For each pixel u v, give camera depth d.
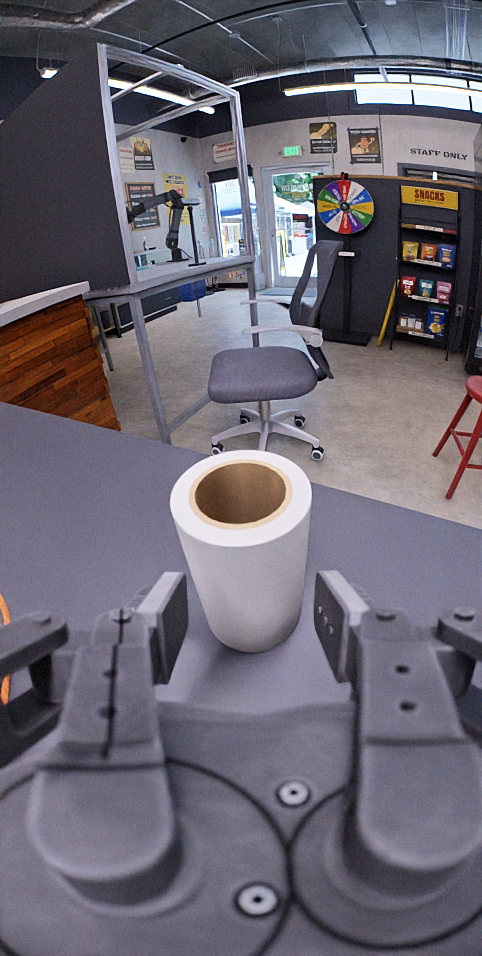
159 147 3.545
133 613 0.076
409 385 2.110
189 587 0.221
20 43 0.992
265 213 4.661
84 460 0.352
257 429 1.603
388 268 2.521
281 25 1.524
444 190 1.804
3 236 1.197
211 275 1.419
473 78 1.630
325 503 0.270
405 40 1.401
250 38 1.834
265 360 1.392
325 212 2.302
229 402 1.284
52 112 0.666
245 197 1.415
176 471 0.321
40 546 0.259
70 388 1.153
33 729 0.051
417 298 2.323
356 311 2.930
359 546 0.233
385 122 2.806
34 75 1.533
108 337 3.838
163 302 4.218
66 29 0.811
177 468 0.324
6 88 1.422
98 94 0.583
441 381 2.146
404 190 1.976
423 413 1.818
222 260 1.491
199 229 5.000
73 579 0.231
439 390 2.038
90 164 0.787
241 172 1.333
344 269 2.584
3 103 1.531
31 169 0.878
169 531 0.262
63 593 0.221
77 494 0.308
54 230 1.041
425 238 2.180
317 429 1.766
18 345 0.914
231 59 2.369
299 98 3.016
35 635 0.059
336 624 0.084
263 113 3.398
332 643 0.087
